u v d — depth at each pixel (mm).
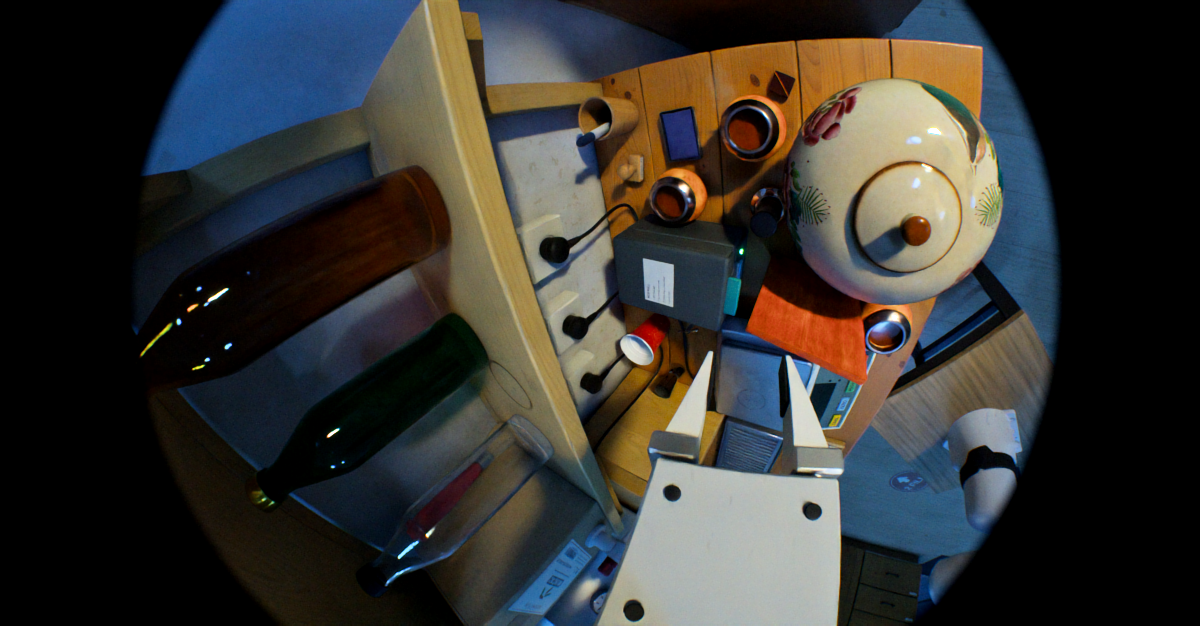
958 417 331
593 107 434
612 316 701
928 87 119
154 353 98
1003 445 212
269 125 166
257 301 188
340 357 266
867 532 1384
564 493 347
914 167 133
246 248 174
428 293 305
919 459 420
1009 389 237
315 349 242
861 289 214
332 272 251
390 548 311
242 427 170
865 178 167
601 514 351
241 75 127
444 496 265
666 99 411
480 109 135
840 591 1171
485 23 315
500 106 326
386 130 182
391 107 160
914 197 137
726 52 319
